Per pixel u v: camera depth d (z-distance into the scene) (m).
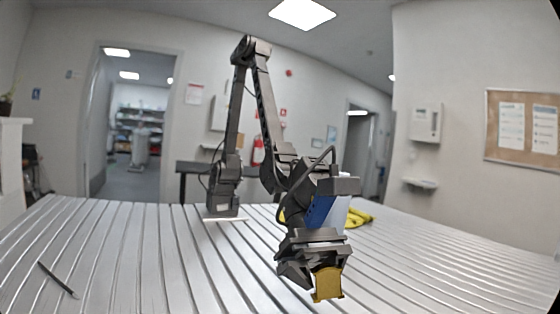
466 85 1.079
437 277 0.371
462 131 1.126
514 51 0.681
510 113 0.781
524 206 0.660
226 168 0.648
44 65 1.472
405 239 0.628
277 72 3.175
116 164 4.555
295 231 0.300
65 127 1.796
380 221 0.813
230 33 2.723
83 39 1.723
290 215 0.348
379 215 0.898
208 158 2.827
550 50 0.394
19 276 0.132
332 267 0.258
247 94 2.987
